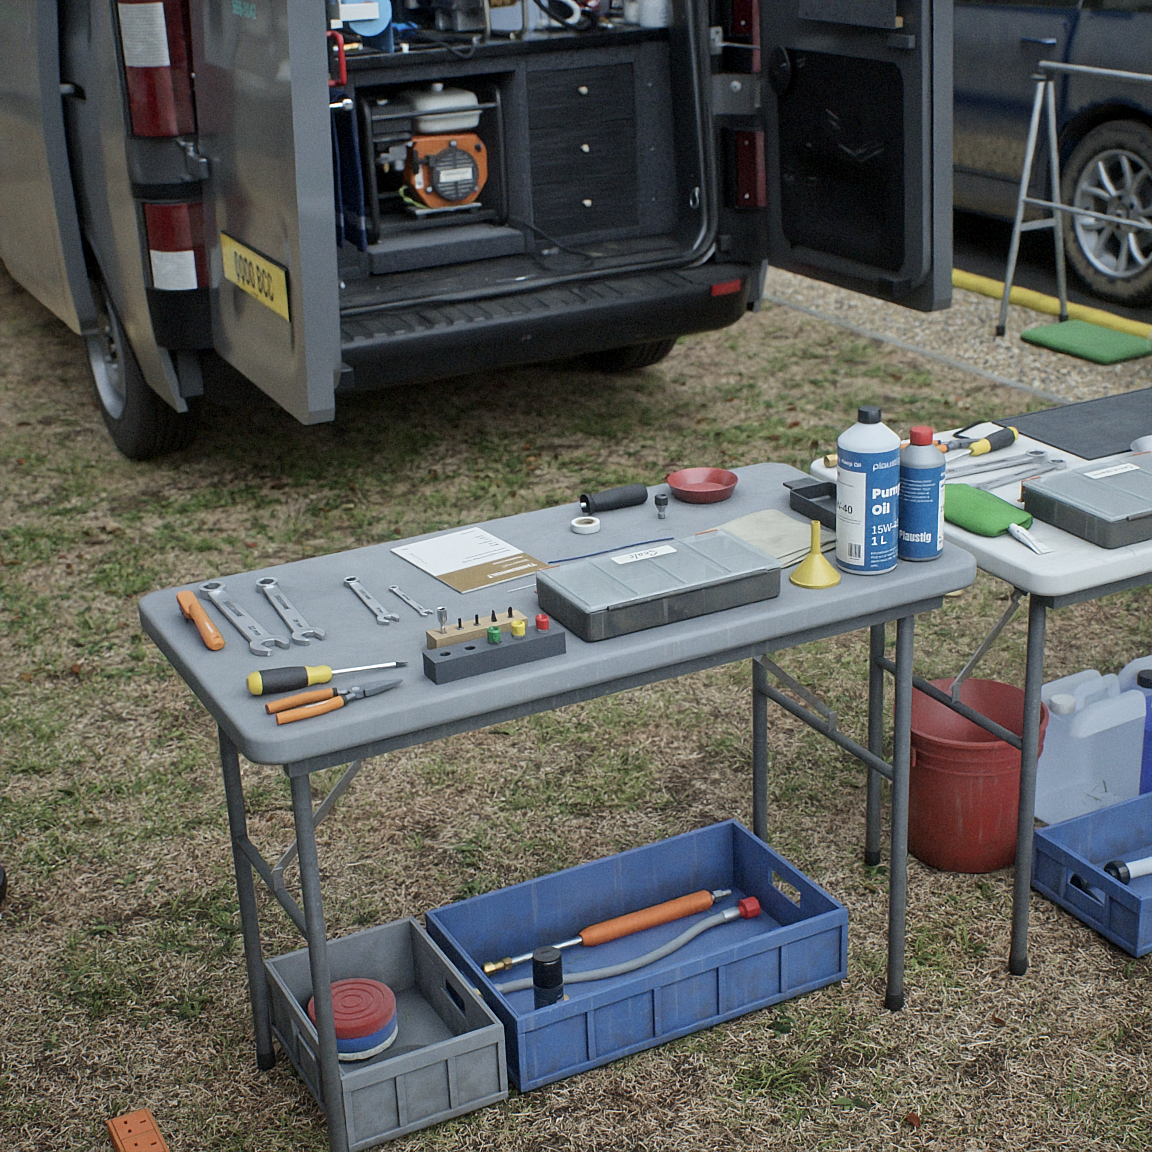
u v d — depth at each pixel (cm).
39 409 618.8
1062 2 779.8
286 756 222.3
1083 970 303.2
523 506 518.7
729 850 324.9
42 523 520.0
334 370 411.3
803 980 297.4
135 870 342.7
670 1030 287.5
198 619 249.0
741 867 323.6
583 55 545.3
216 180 450.7
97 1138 273.4
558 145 551.1
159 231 470.1
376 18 401.5
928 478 259.7
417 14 575.5
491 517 511.3
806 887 304.7
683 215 566.4
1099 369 620.4
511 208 559.2
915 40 456.7
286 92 389.2
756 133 538.0
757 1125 270.3
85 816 361.0
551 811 358.2
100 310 560.2
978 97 737.4
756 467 305.6
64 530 512.2
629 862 315.4
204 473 555.9
